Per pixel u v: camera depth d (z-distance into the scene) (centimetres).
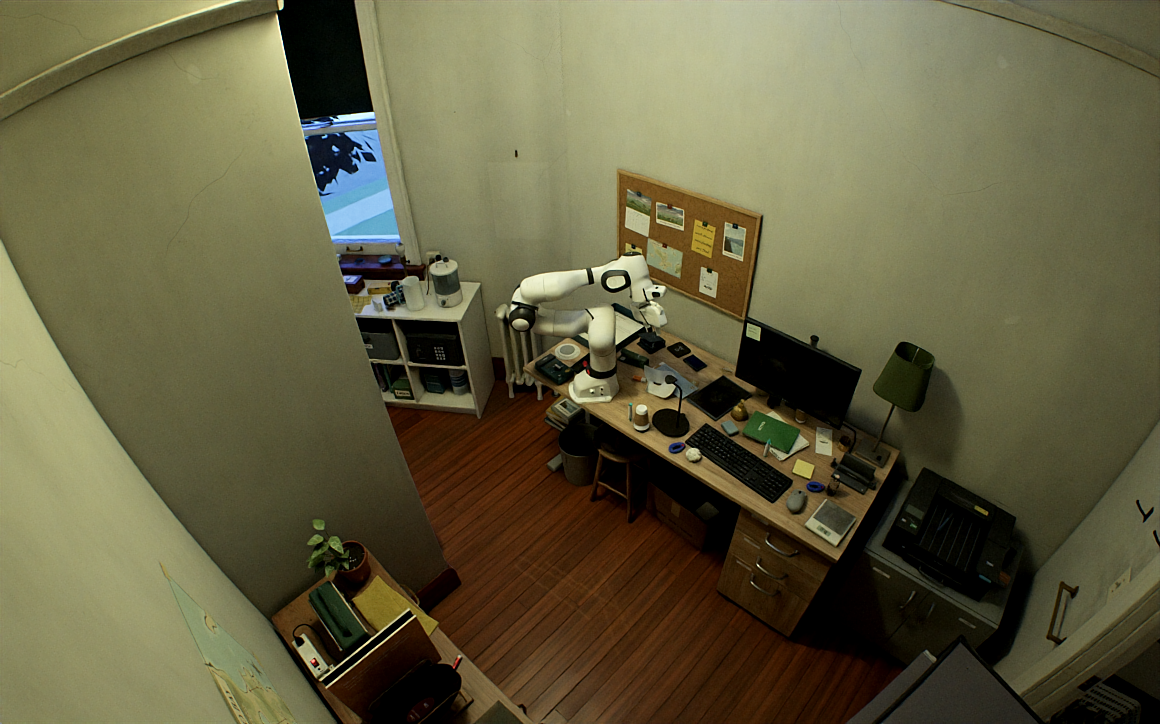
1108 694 170.2
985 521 188.2
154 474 125.7
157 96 91.2
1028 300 155.1
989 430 186.9
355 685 134.8
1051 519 180.9
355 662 135.4
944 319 181.1
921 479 205.1
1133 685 171.4
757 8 168.3
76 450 74.6
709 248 239.0
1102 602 120.5
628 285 205.7
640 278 204.4
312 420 161.6
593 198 273.0
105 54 76.8
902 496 217.4
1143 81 96.6
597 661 232.0
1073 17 102.7
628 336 279.9
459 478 311.4
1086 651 114.2
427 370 345.0
